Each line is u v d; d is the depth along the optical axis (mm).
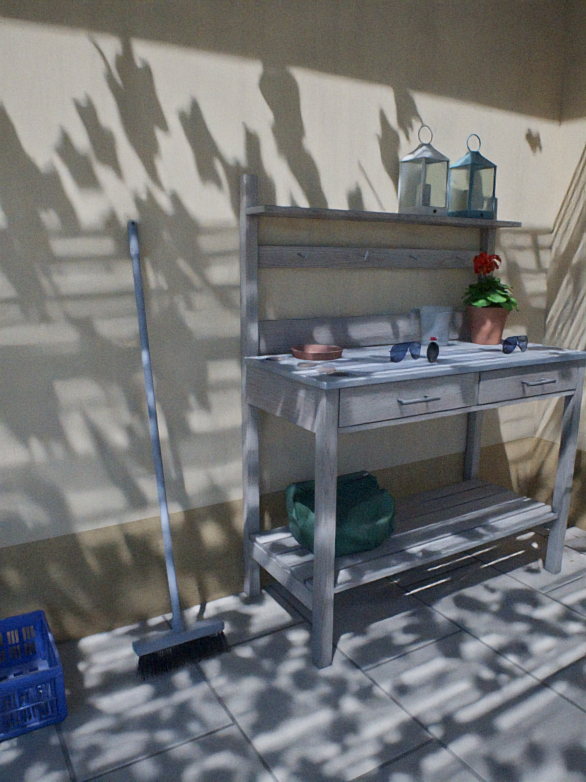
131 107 1649
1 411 1631
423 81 2133
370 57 2003
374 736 1488
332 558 1679
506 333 2613
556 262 2638
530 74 2397
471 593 2152
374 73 2024
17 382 1638
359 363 1817
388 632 1923
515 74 2355
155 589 1978
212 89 1754
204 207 1814
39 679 1458
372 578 1791
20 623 1698
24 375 1644
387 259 2161
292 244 1992
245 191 1818
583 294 2543
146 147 1692
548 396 2045
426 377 1708
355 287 2155
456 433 2571
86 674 1706
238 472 2055
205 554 2050
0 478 1663
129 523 1887
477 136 2190
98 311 1714
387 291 2232
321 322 2069
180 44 1681
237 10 1743
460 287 2418
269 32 1807
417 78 2118
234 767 1389
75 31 1536
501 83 2326
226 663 1767
